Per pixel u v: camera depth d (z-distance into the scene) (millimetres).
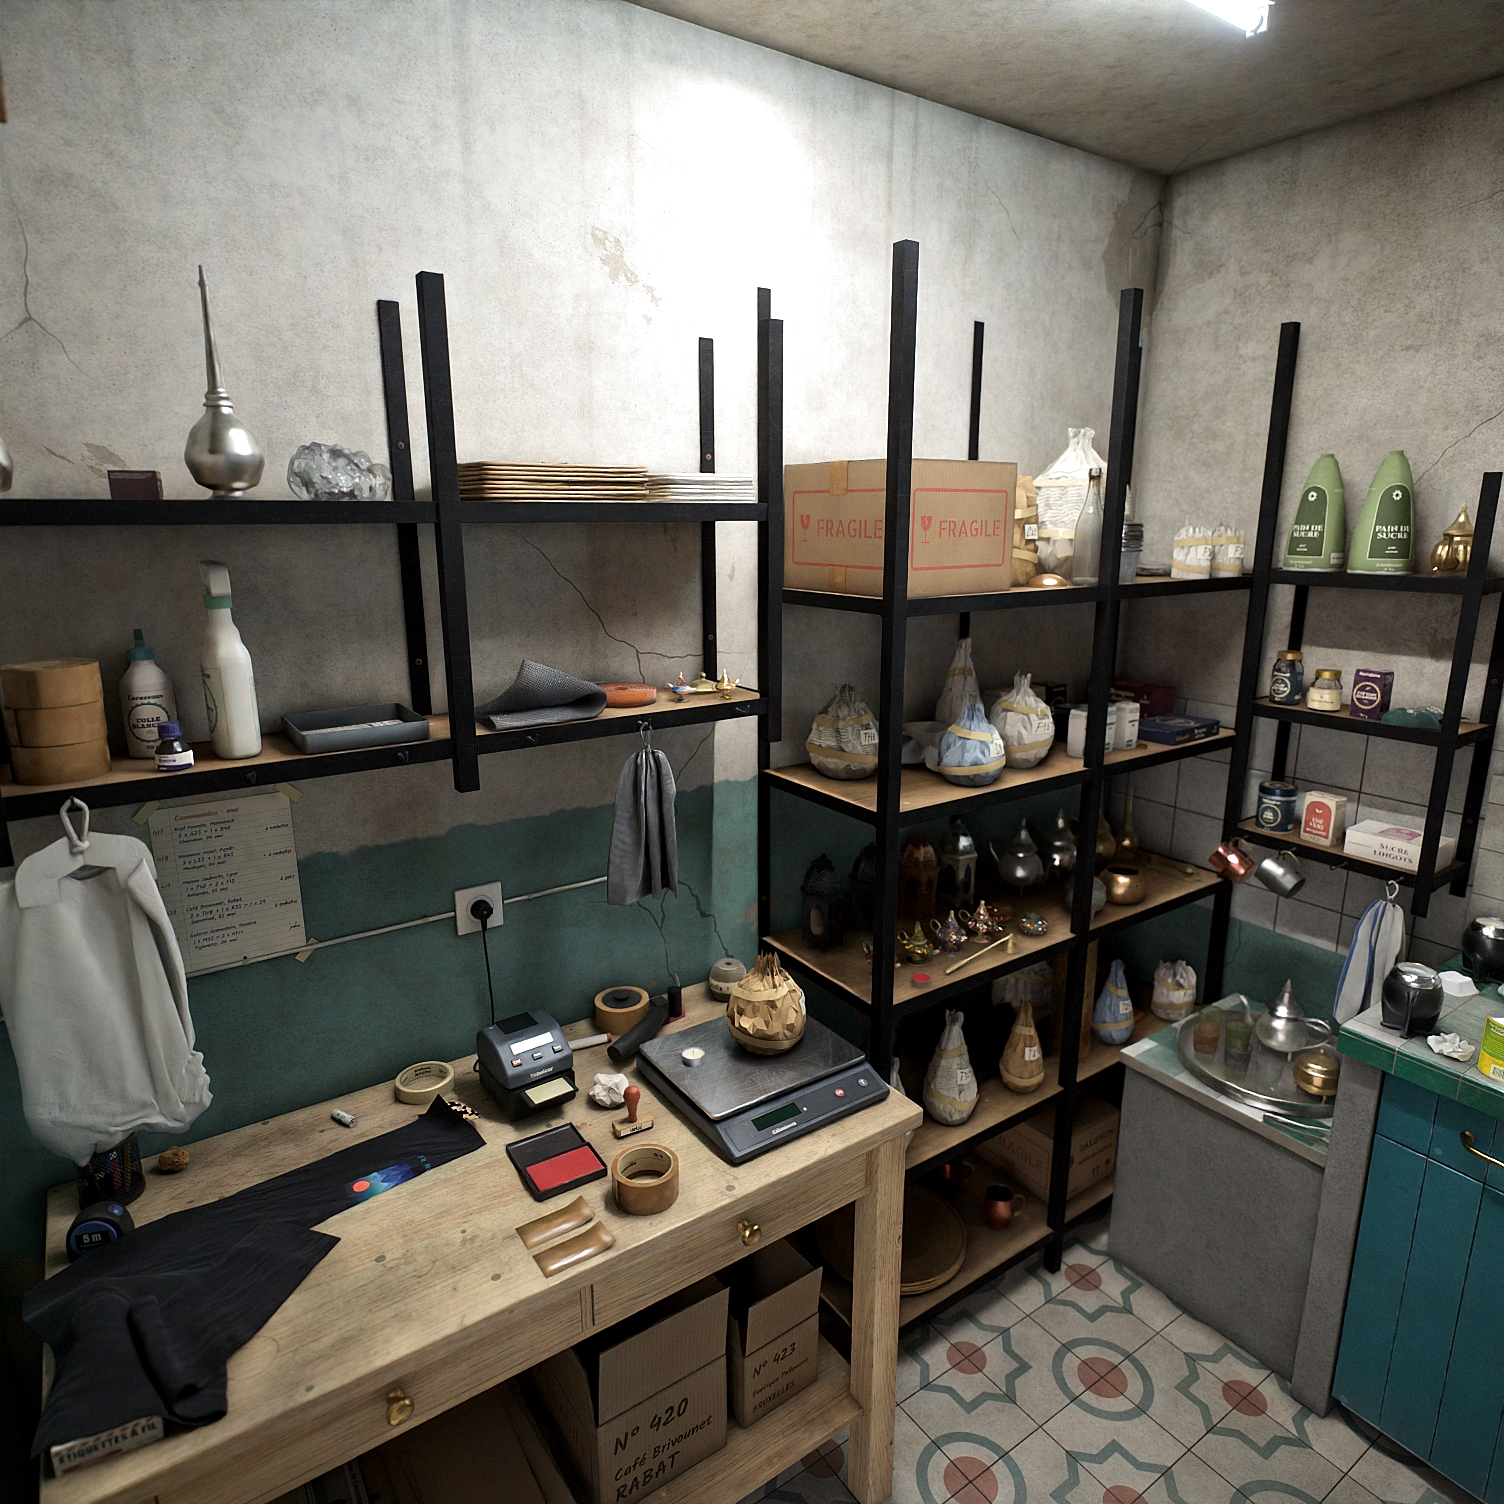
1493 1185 1662
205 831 1466
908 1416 1977
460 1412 1682
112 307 1284
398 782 1620
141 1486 1004
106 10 1224
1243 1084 2140
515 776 1737
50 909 1165
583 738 1556
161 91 1271
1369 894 2253
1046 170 2190
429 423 1342
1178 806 2626
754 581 1951
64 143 1226
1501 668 1980
